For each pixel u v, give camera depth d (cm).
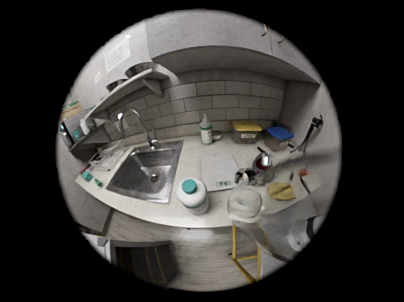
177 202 29.3
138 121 61.8
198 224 22.3
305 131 31.9
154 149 61.0
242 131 47.2
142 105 53.5
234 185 30.3
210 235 71.6
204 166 40.3
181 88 48.1
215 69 40.0
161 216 24.8
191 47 14.8
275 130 40.6
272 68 23.3
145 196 31.3
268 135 44.4
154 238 67.6
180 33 10.7
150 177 61.0
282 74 25.9
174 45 13.8
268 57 14.3
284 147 40.8
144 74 24.7
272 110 53.3
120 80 26.9
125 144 75.7
